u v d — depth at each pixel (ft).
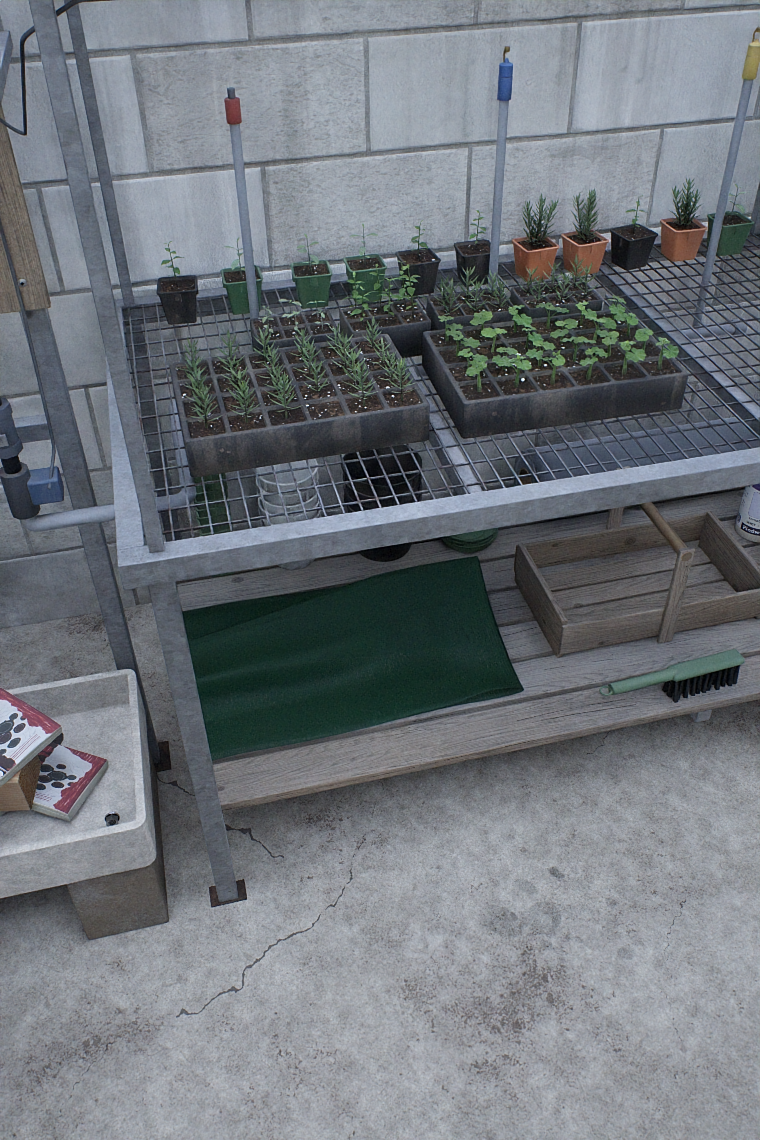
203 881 5.773
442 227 6.310
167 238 5.930
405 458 6.800
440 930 5.507
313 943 5.459
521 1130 4.699
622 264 6.115
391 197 6.105
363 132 5.813
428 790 6.255
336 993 5.236
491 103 5.890
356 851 5.914
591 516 7.286
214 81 5.448
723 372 5.104
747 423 4.861
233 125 4.758
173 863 5.871
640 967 5.319
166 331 6.302
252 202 5.918
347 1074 4.912
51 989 5.279
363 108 5.729
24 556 7.145
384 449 6.832
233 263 5.528
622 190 6.451
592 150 6.230
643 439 7.126
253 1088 4.868
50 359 4.521
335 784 5.453
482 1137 4.678
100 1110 4.800
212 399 4.519
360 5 5.385
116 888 5.242
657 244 6.451
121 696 5.853
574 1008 5.152
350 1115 4.763
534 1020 5.106
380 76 5.642
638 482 4.344
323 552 4.157
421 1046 5.013
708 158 6.458
